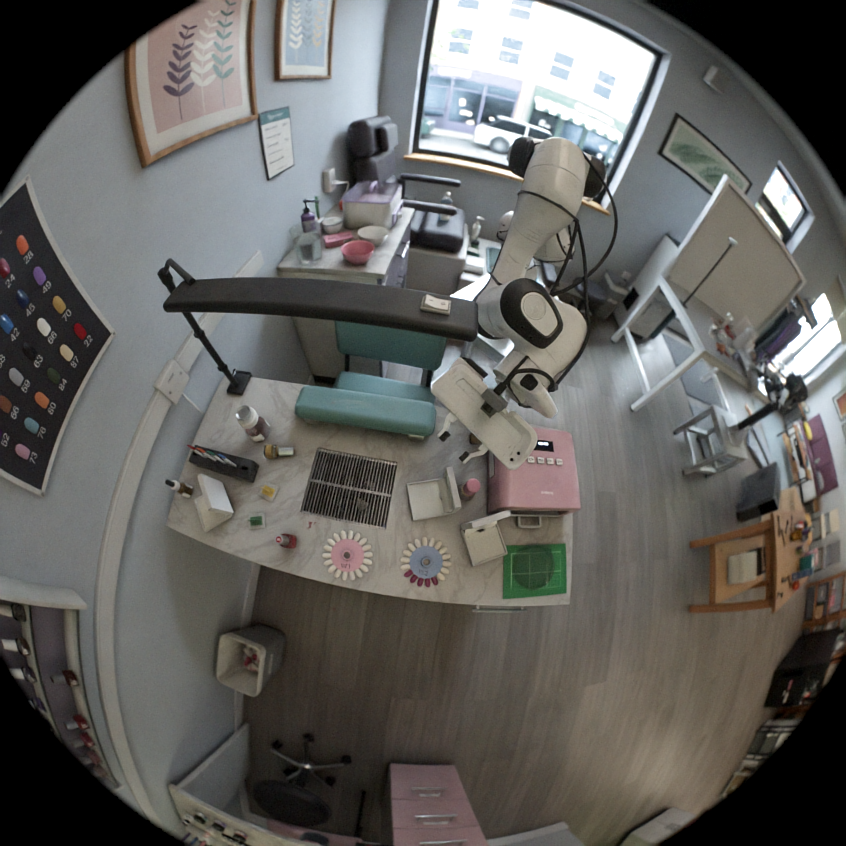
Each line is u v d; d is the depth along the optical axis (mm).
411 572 584
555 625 1171
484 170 1536
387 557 597
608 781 553
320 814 306
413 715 913
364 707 911
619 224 1654
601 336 2201
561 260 683
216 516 570
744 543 1181
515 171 428
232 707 711
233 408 711
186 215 414
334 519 626
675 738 626
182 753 267
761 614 1044
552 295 416
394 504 653
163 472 556
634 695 923
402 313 282
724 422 1360
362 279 963
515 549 629
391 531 624
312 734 788
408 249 1479
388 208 994
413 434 688
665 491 1582
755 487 1466
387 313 280
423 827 282
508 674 1043
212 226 521
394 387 1141
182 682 469
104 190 160
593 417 1778
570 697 965
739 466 1790
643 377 1739
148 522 492
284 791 351
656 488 1586
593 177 354
